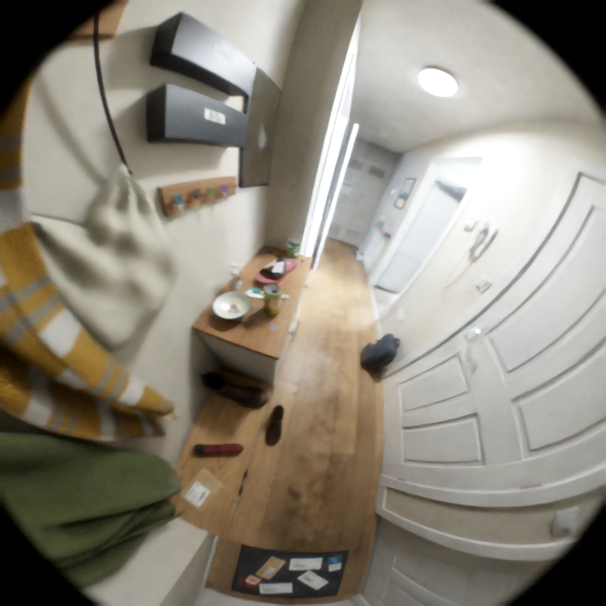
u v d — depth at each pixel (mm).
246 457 485
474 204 575
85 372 80
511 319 357
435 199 1268
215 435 515
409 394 909
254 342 468
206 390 644
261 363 531
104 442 119
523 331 285
